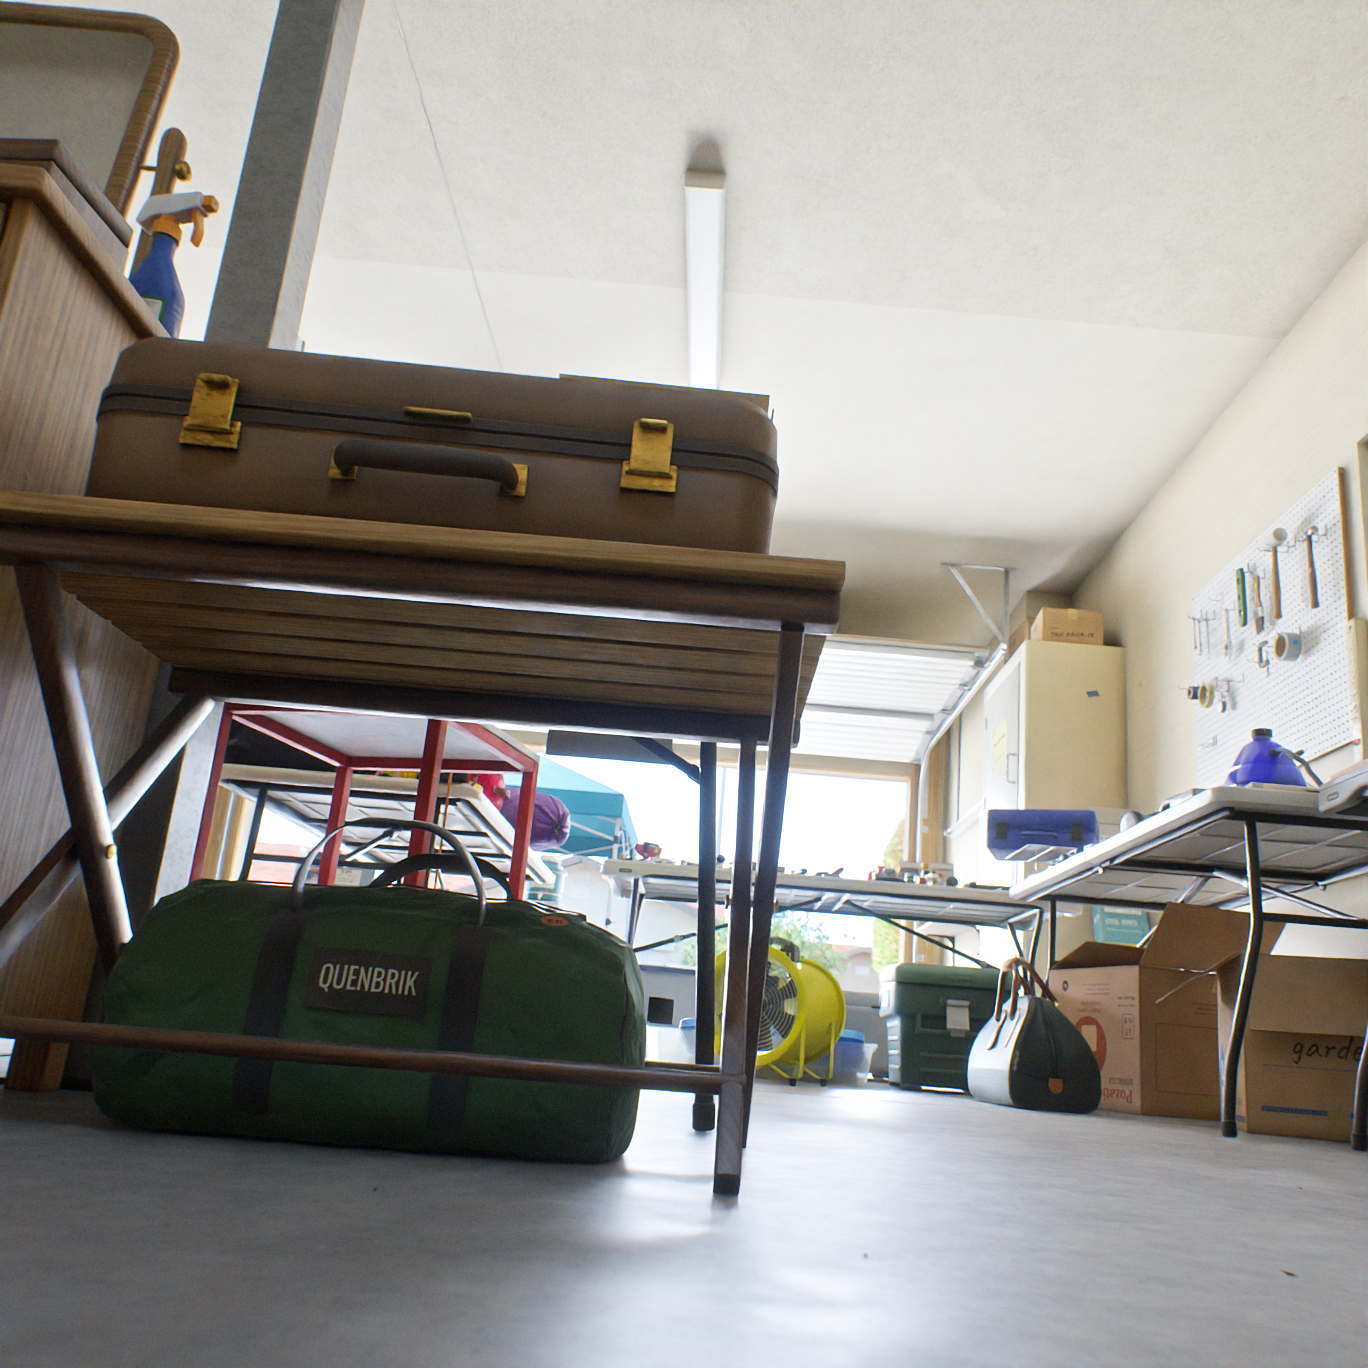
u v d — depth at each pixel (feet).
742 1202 2.721
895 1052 14.325
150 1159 2.647
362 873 25.207
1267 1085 9.116
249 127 12.138
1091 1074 10.551
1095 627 19.230
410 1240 1.925
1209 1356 1.554
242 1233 1.870
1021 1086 10.490
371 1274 1.648
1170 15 10.014
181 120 12.118
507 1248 1.923
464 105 11.616
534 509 3.388
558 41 10.777
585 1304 1.569
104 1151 2.720
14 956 3.900
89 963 4.377
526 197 12.828
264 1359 1.209
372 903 3.469
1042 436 16.812
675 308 14.556
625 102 11.416
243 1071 3.147
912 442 17.259
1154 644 17.735
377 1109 3.152
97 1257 1.617
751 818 4.066
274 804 11.706
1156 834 9.740
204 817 6.989
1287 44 10.201
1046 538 20.020
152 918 3.356
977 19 10.201
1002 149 11.621
